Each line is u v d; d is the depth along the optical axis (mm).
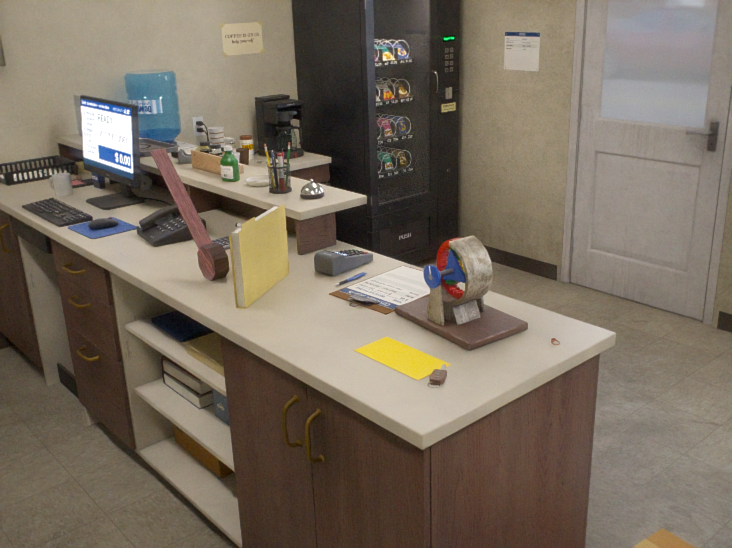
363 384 1716
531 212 4862
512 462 1791
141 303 2810
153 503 2828
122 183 3188
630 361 3776
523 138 4768
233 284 2337
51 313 3645
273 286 2311
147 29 4254
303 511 2015
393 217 4852
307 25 4744
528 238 4932
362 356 1849
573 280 4764
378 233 4801
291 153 4672
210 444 2494
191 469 2820
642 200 4279
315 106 4881
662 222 4220
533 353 1836
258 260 2201
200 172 3122
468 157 5151
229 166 2920
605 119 4331
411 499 1636
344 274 2391
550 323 1996
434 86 4819
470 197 5226
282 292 2262
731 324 4038
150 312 2843
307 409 1873
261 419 2068
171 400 2775
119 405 2922
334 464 1839
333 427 1802
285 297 2224
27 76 3902
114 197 3364
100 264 2634
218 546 2596
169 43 4356
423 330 1979
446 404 1623
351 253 2446
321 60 4724
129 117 3042
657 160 4156
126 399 2875
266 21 4734
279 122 4753
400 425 1559
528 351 1847
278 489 2093
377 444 1682
